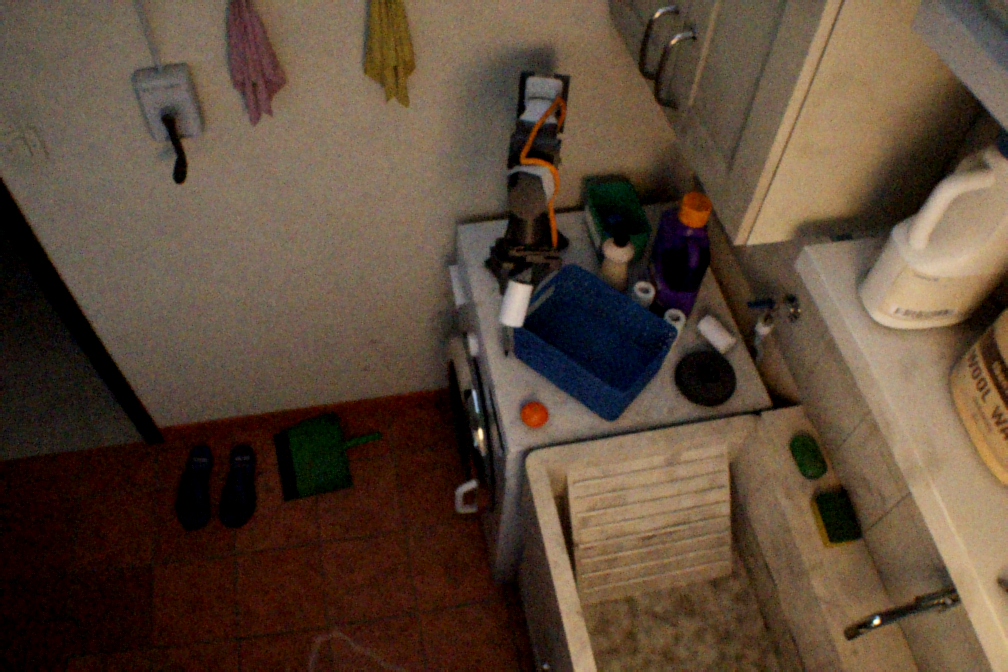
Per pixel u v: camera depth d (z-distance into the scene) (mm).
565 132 1623
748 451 1419
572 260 1677
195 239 1673
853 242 946
